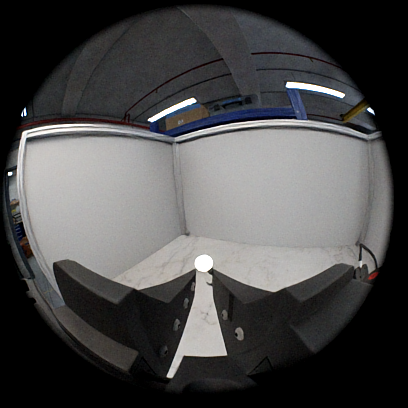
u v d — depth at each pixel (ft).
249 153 1.882
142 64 2.728
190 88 5.513
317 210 1.420
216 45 1.458
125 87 4.015
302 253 1.491
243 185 2.061
